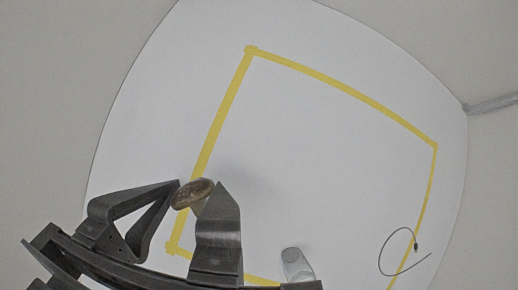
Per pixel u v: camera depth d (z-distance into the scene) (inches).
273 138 13.05
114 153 12.98
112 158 12.93
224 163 12.87
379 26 13.48
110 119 13.31
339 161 12.84
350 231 12.22
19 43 3.15
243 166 12.85
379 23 13.11
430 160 12.76
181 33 14.16
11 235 4.04
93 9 6.87
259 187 12.68
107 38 9.58
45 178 7.60
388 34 13.71
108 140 13.10
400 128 13.12
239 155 12.93
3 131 3.70
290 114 13.24
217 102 13.36
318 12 14.46
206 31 14.14
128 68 13.58
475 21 4.61
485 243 6.16
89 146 12.07
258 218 12.44
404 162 12.78
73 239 2.04
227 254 2.32
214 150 12.97
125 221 12.35
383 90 13.51
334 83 13.53
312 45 13.94
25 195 5.68
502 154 6.83
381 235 12.09
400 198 12.42
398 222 12.17
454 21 6.41
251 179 12.74
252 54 13.80
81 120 10.37
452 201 12.14
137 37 12.68
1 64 2.59
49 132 7.45
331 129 13.11
